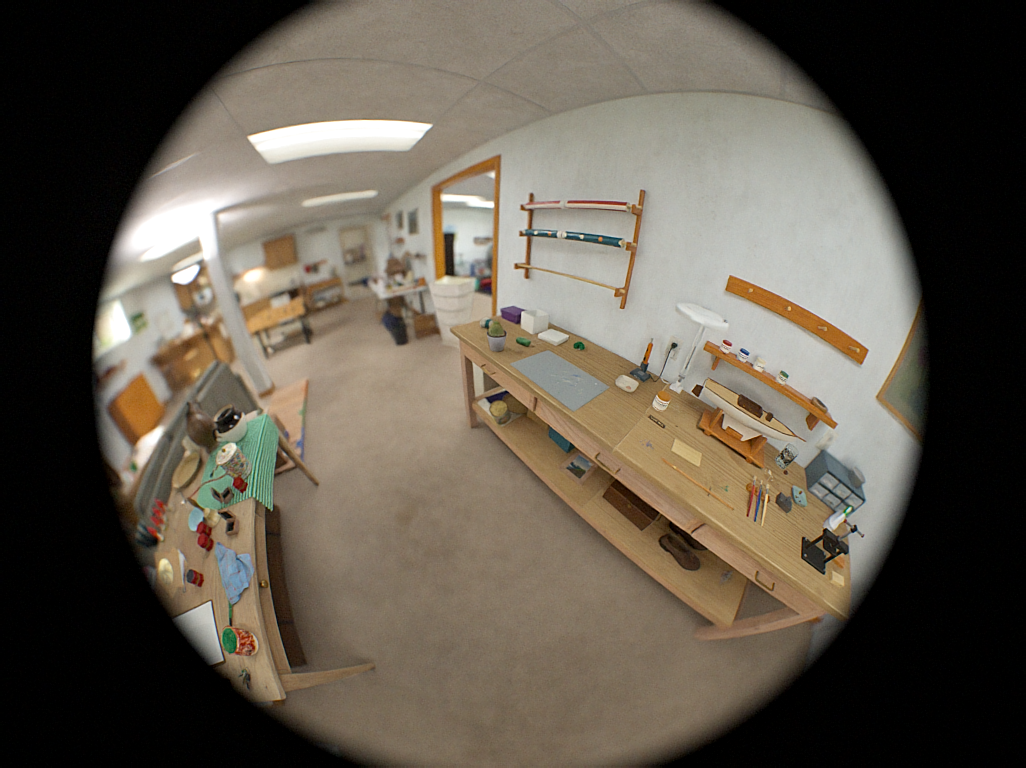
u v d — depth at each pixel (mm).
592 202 915
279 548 733
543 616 769
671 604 706
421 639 615
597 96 602
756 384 654
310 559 802
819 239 269
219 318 2144
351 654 439
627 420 783
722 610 444
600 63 364
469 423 1880
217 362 1072
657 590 800
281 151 630
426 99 658
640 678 395
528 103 758
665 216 753
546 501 1369
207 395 816
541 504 1351
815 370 413
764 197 385
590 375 1022
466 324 1476
